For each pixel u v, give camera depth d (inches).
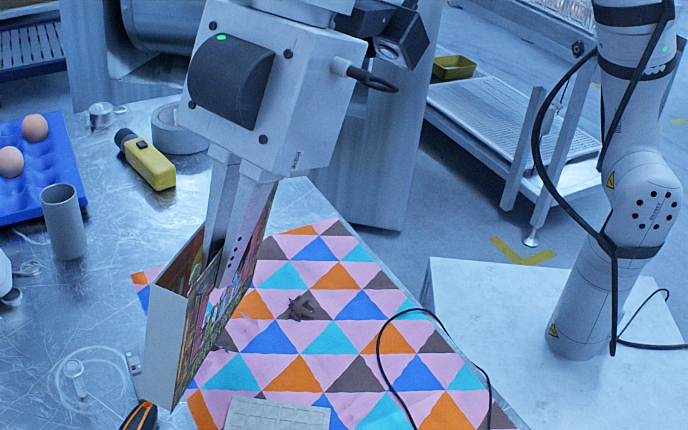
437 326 26.51
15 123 36.63
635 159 26.42
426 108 105.27
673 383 31.32
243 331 25.17
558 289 37.57
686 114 142.91
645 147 26.95
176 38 77.65
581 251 30.22
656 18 20.70
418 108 73.70
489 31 177.27
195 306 15.90
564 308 31.71
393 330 26.06
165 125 35.84
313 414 21.71
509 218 94.66
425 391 23.39
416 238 88.26
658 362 32.67
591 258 29.09
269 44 13.15
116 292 26.38
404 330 26.12
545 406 29.77
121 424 19.91
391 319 26.45
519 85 142.48
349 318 26.44
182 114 14.93
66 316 24.82
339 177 82.31
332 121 14.81
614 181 26.94
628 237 26.90
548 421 28.97
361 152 79.23
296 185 34.78
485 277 38.00
